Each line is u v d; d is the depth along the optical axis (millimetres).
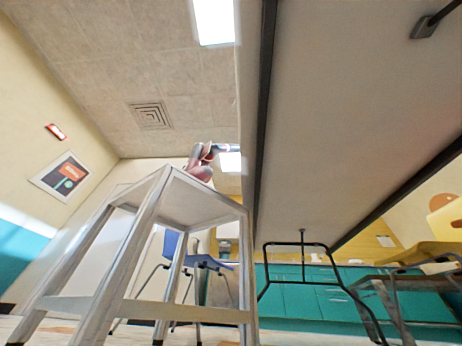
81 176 2764
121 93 2577
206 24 1913
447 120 547
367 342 1422
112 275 350
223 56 2143
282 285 2437
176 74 2332
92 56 2216
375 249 3202
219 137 3117
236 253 3378
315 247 1528
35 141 2167
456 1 316
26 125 2081
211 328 1813
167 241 1356
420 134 591
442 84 468
